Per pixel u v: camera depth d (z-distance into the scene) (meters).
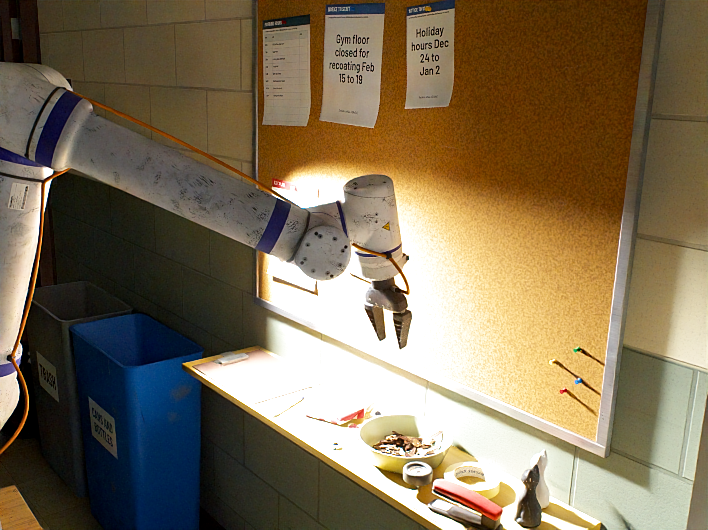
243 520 2.551
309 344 2.103
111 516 2.716
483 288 1.564
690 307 1.239
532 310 1.475
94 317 2.849
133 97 2.757
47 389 3.080
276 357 2.220
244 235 1.274
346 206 1.442
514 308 1.508
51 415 3.099
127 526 2.600
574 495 1.473
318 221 1.304
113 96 2.892
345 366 1.989
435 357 1.703
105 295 3.162
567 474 1.479
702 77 1.173
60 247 3.606
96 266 3.276
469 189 1.556
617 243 1.312
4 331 1.401
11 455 3.325
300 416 1.839
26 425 3.402
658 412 1.310
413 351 1.757
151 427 2.469
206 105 2.359
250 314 2.328
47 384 3.068
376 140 1.755
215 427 2.615
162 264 2.763
